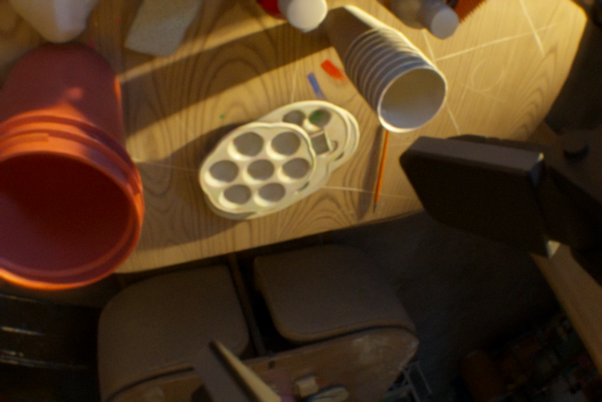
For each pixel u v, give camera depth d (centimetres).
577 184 6.2
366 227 221.0
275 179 64.1
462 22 57.1
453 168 9.0
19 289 173.0
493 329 439.5
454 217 10.4
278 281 132.8
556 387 706.5
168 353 112.3
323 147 63.2
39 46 41.0
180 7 42.7
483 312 382.3
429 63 40.6
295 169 64.9
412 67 39.2
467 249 276.7
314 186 69.2
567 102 203.1
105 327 126.9
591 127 228.5
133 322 120.5
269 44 51.6
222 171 60.7
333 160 66.4
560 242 7.9
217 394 7.5
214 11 46.2
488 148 8.5
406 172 10.7
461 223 10.3
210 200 62.8
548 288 417.2
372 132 67.5
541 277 380.1
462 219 10.1
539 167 7.5
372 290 136.4
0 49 38.9
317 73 56.8
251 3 46.9
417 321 335.7
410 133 70.3
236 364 8.7
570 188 6.5
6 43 38.8
